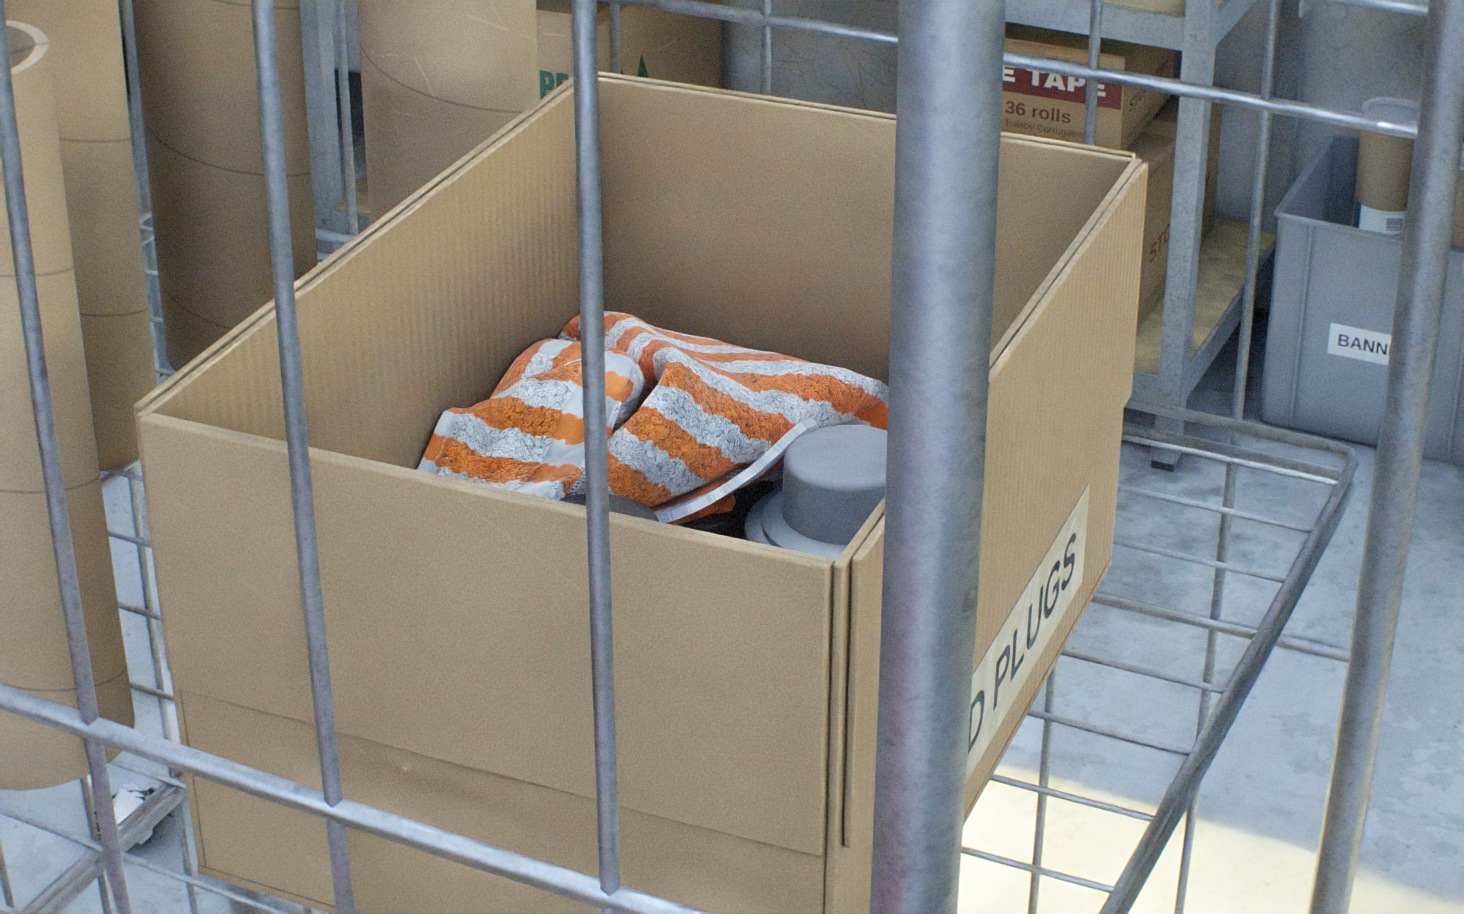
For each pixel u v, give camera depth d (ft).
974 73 1.729
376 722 2.896
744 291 3.850
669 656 2.681
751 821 2.740
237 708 2.998
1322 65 10.542
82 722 2.493
